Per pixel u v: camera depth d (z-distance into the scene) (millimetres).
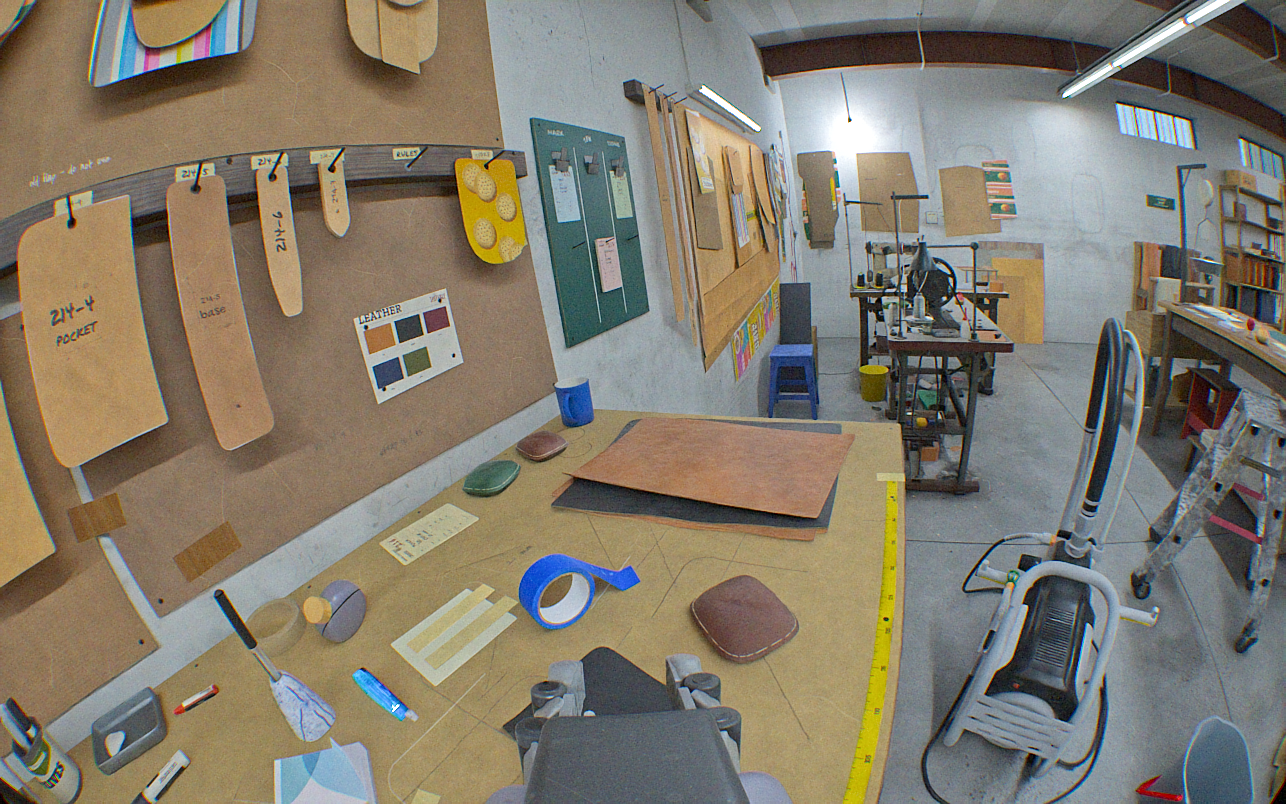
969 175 3548
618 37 1341
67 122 167
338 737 307
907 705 971
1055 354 3266
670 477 745
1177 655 562
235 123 421
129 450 334
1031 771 568
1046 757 525
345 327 650
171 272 382
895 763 810
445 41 738
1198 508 673
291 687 299
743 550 556
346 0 481
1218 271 968
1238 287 1731
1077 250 3172
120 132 257
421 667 411
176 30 248
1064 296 3404
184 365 412
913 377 3030
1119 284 2984
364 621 481
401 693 375
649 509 668
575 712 129
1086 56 1943
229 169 408
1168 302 1434
